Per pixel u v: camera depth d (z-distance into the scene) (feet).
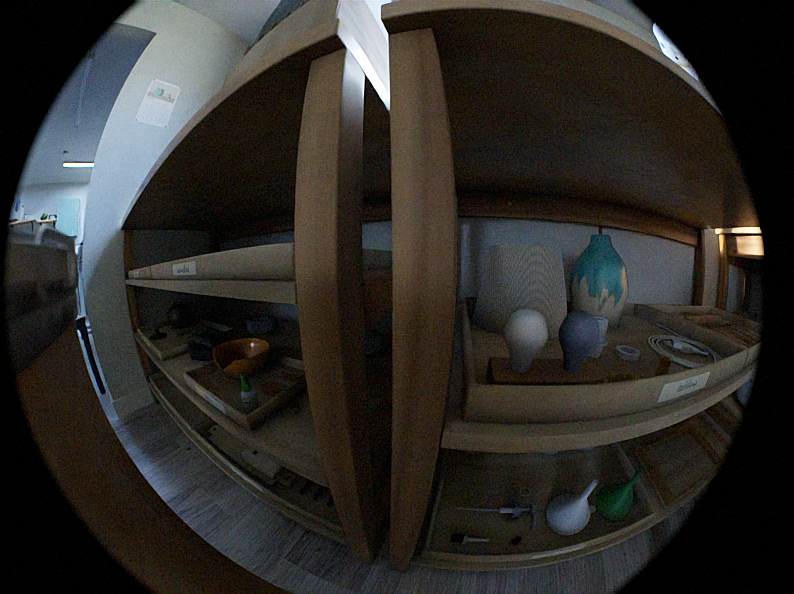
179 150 0.731
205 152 0.857
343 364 0.542
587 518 0.505
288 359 1.616
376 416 1.105
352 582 0.621
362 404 0.661
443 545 0.733
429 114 0.379
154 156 1.904
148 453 1.174
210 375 1.314
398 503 0.563
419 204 0.420
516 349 0.527
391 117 0.407
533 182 1.450
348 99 0.470
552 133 0.735
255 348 1.643
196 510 0.860
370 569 0.750
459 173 1.503
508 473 1.227
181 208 1.686
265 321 2.447
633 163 0.636
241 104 0.582
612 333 0.885
